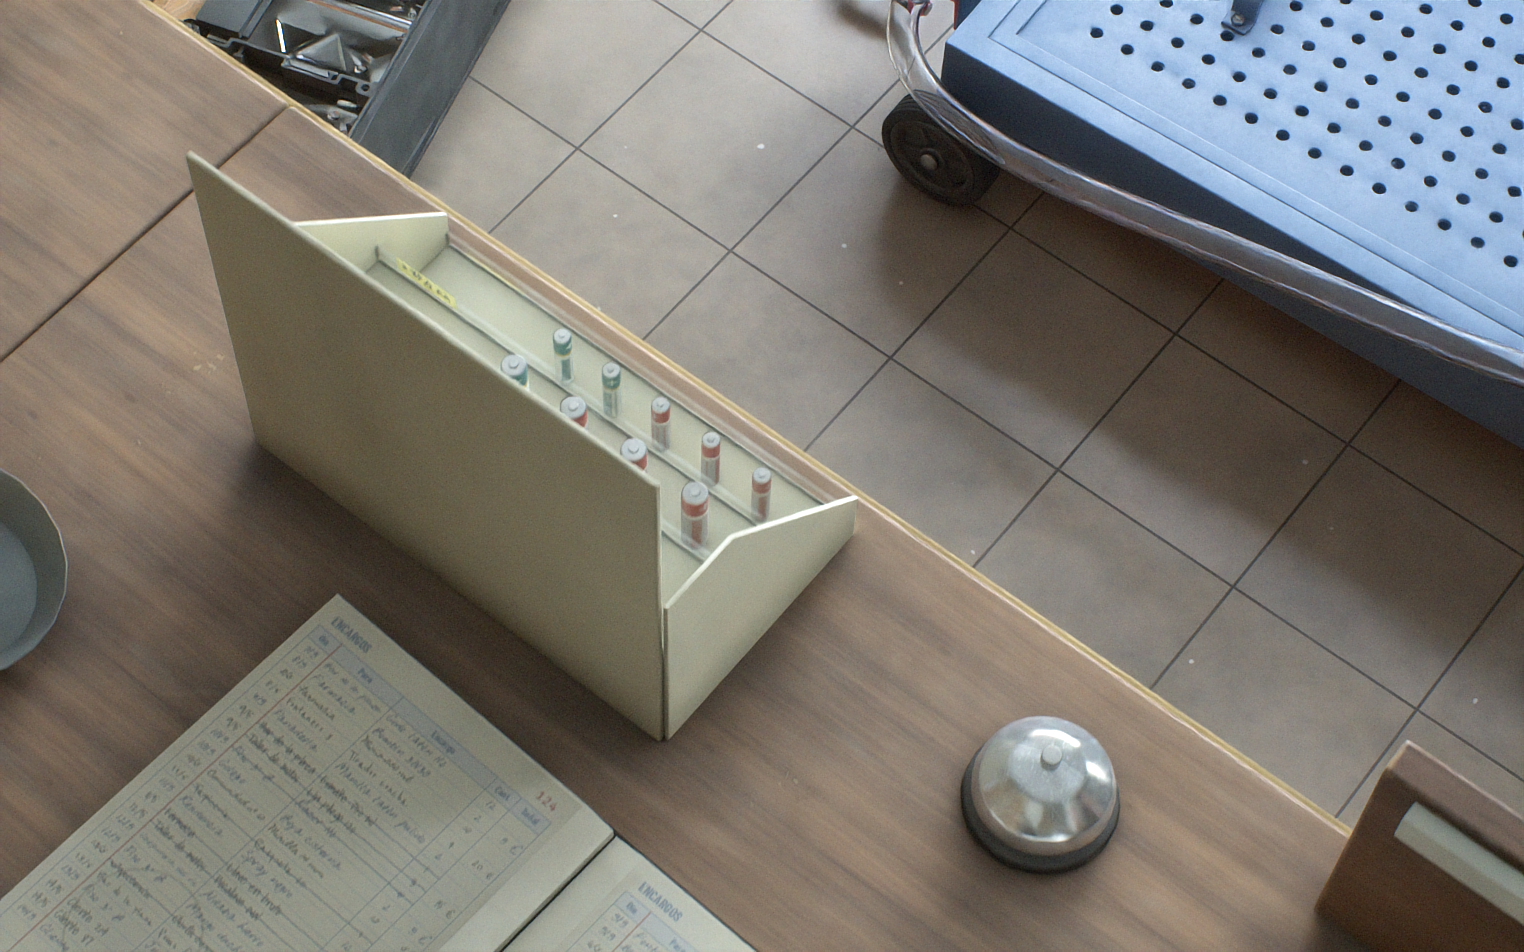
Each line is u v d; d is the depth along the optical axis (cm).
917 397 273.0
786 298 278.6
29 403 162.9
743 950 145.5
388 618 156.2
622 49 294.3
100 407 162.8
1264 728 255.5
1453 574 264.0
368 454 151.1
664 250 281.3
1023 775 146.9
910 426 271.3
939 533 265.3
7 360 164.4
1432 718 256.3
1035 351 276.0
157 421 162.4
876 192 285.4
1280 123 268.3
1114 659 258.9
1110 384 274.1
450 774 149.7
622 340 165.8
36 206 170.0
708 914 146.5
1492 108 269.7
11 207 169.9
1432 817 132.8
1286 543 265.4
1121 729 153.4
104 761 151.4
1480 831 131.7
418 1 279.5
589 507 136.1
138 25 177.3
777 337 276.3
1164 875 149.1
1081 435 271.1
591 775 151.5
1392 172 265.6
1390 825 136.5
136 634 155.4
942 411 272.2
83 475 160.5
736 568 145.1
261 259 141.6
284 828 148.0
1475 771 253.7
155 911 145.5
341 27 277.6
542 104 290.4
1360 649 259.8
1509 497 268.4
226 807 148.5
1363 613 261.7
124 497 159.8
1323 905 147.0
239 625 155.8
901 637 156.1
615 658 148.1
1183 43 273.2
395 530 156.7
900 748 152.6
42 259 168.0
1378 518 267.0
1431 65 272.2
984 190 278.6
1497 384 258.0
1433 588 263.2
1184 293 279.8
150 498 159.8
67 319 165.9
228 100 174.4
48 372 164.0
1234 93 270.0
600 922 146.2
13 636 154.9
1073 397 273.3
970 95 275.7
